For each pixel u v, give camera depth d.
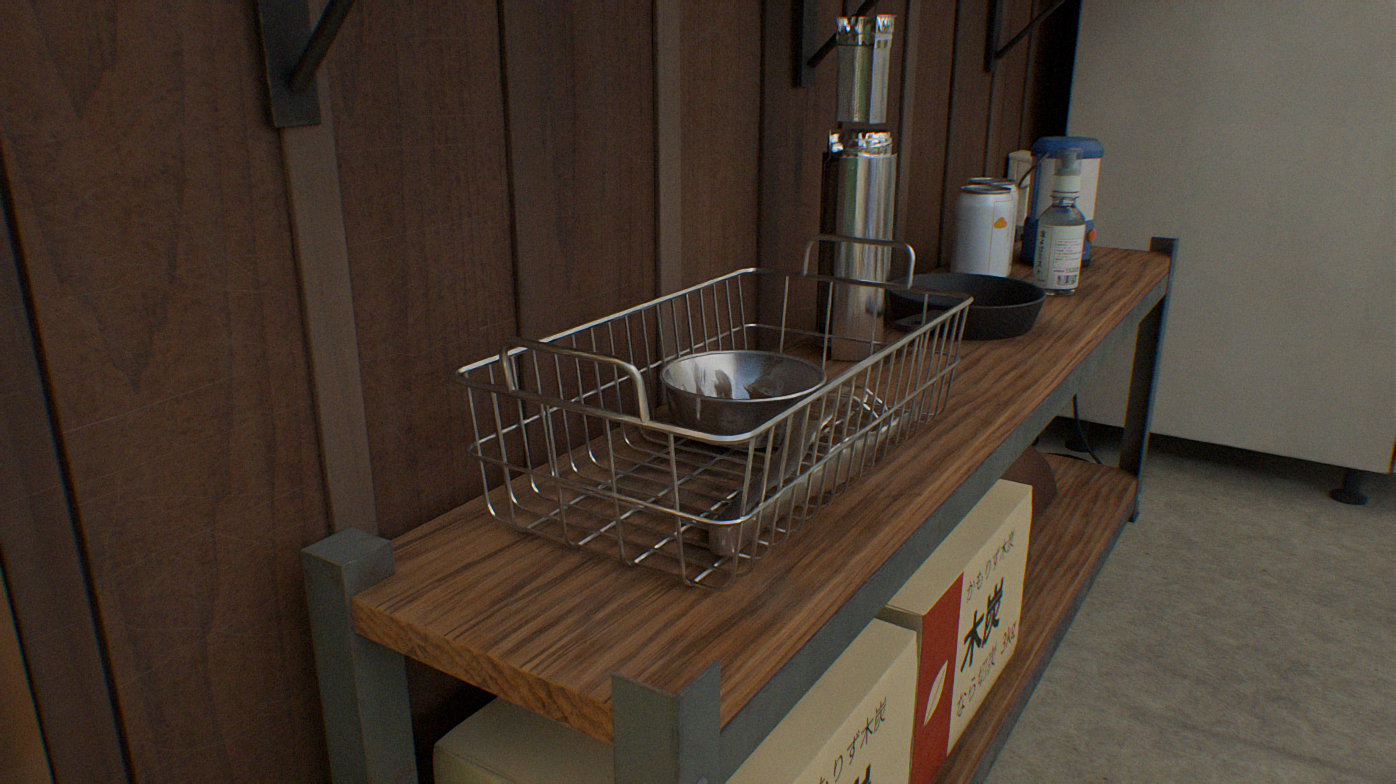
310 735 0.618
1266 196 1.489
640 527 0.610
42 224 0.442
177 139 0.486
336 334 0.576
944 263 1.426
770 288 1.004
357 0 0.556
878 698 0.708
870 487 0.672
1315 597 1.307
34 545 0.457
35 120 0.433
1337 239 1.455
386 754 0.585
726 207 0.919
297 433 0.573
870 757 0.715
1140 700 1.105
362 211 0.583
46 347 0.453
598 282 0.780
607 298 0.794
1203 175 1.527
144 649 0.517
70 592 0.474
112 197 0.465
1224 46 1.468
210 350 0.519
